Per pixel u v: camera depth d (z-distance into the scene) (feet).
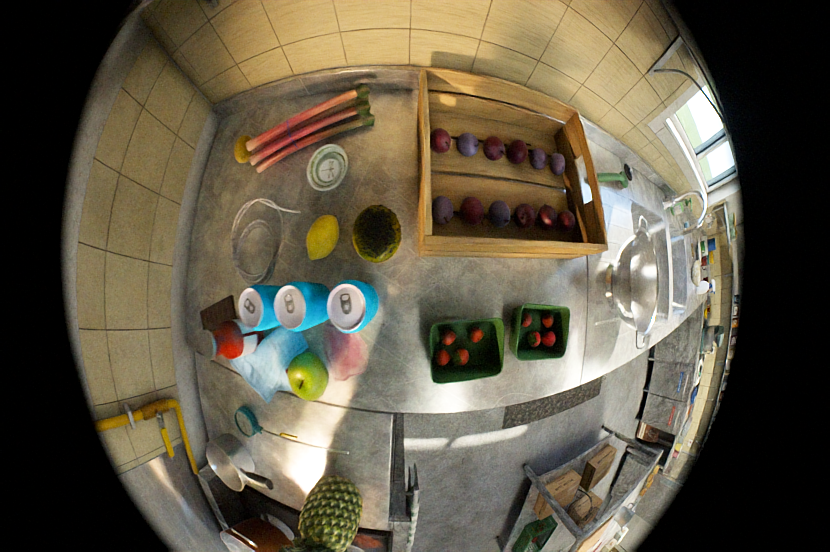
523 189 1.348
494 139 1.232
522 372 1.208
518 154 1.253
